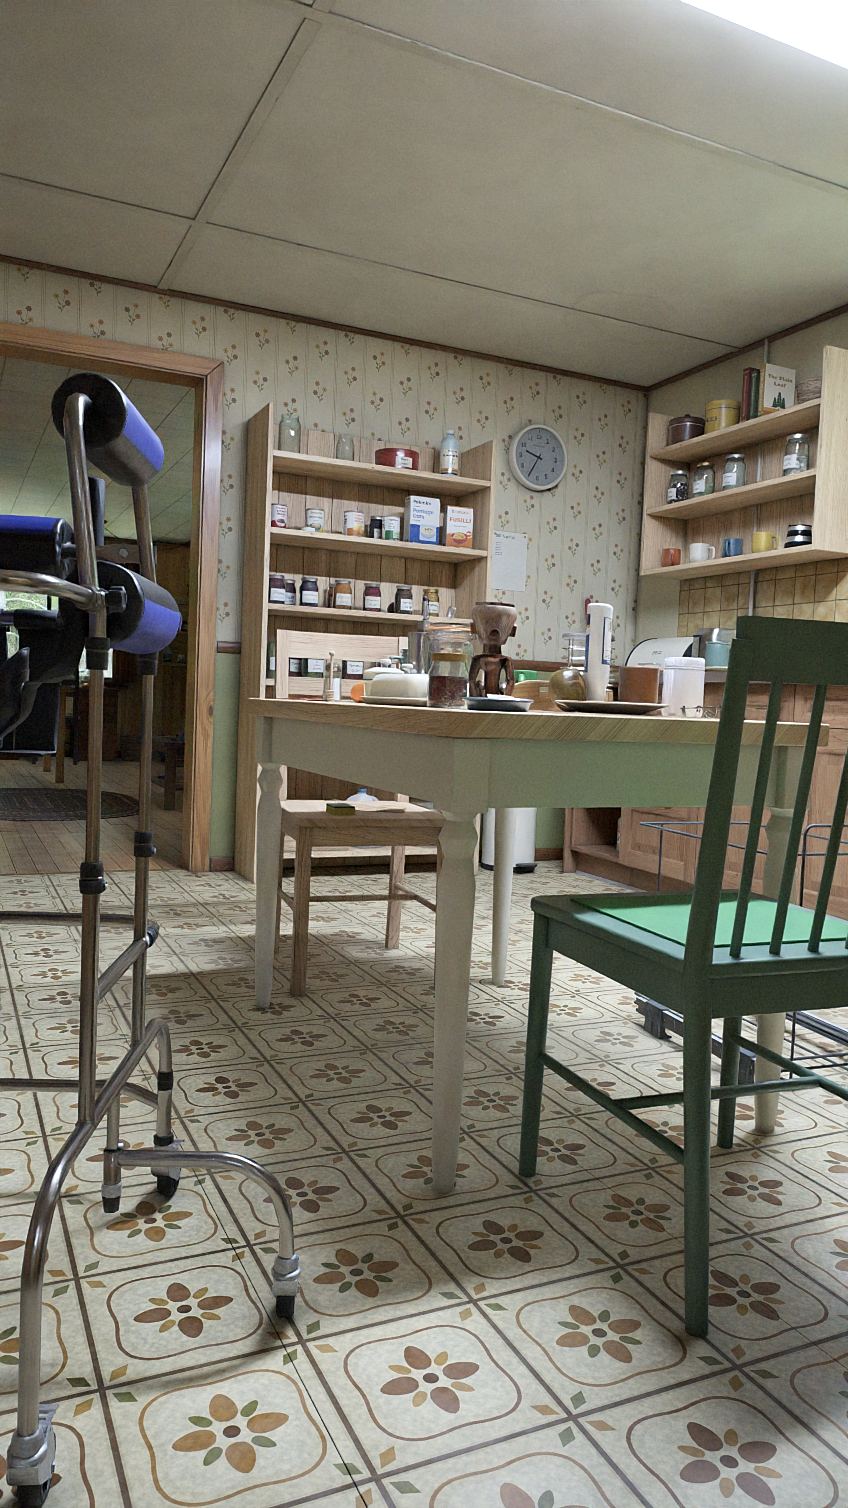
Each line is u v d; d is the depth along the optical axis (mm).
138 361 4075
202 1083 1999
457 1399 1125
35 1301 908
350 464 4169
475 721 1523
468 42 2491
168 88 2734
